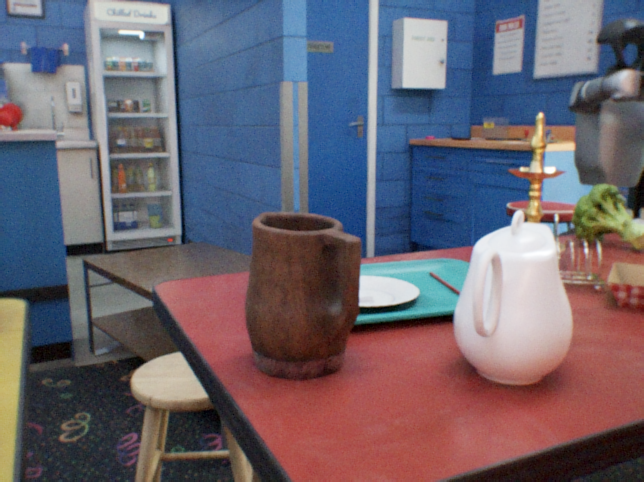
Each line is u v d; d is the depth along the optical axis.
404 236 4.531
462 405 0.619
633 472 1.773
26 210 2.434
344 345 0.707
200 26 4.026
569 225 2.770
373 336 0.820
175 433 2.012
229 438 1.339
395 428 0.573
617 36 1.681
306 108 2.833
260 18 2.971
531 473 0.527
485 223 3.714
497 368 0.649
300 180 2.884
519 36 4.058
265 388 0.661
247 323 0.701
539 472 0.530
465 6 4.408
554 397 0.635
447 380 0.679
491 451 0.532
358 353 0.760
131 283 2.242
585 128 1.755
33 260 2.477
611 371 0.700
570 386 0.661
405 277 1.118
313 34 3.970
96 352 2.706
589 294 1.013
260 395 0.644
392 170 4.387
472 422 0.583
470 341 0.660
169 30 4.683
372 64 4.173
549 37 3.813
